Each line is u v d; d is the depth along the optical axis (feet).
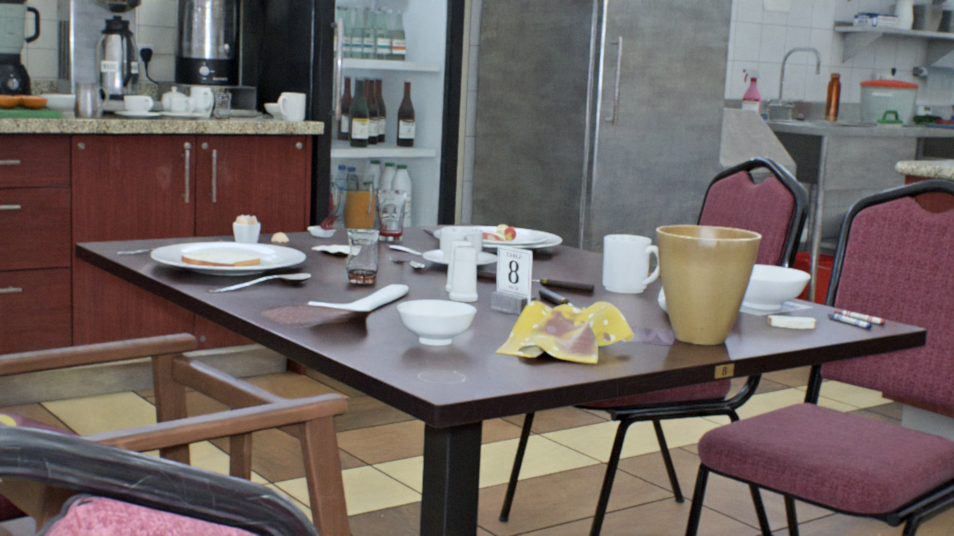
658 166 16.396
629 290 6.958
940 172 11.653
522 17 16.712
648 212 16.425
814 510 10.647
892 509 6.862
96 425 11.999
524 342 5.572
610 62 15.582
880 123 20.132
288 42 14.319
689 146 16.686
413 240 8.552
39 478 2.041
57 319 12.400
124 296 12.784
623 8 15.564
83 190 12.343
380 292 6.319
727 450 7.345
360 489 10.602
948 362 7.866
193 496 2.179
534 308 5.702
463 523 7.191
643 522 10.164
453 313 5.645
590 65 15.672
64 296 12.405
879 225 8.314
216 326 13.471
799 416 7.897
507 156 17.164
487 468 11.314
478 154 17.710
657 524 10.135
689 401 8.971
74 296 12.466
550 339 5.442
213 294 6.342
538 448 11.976
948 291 7.930
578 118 15.909
